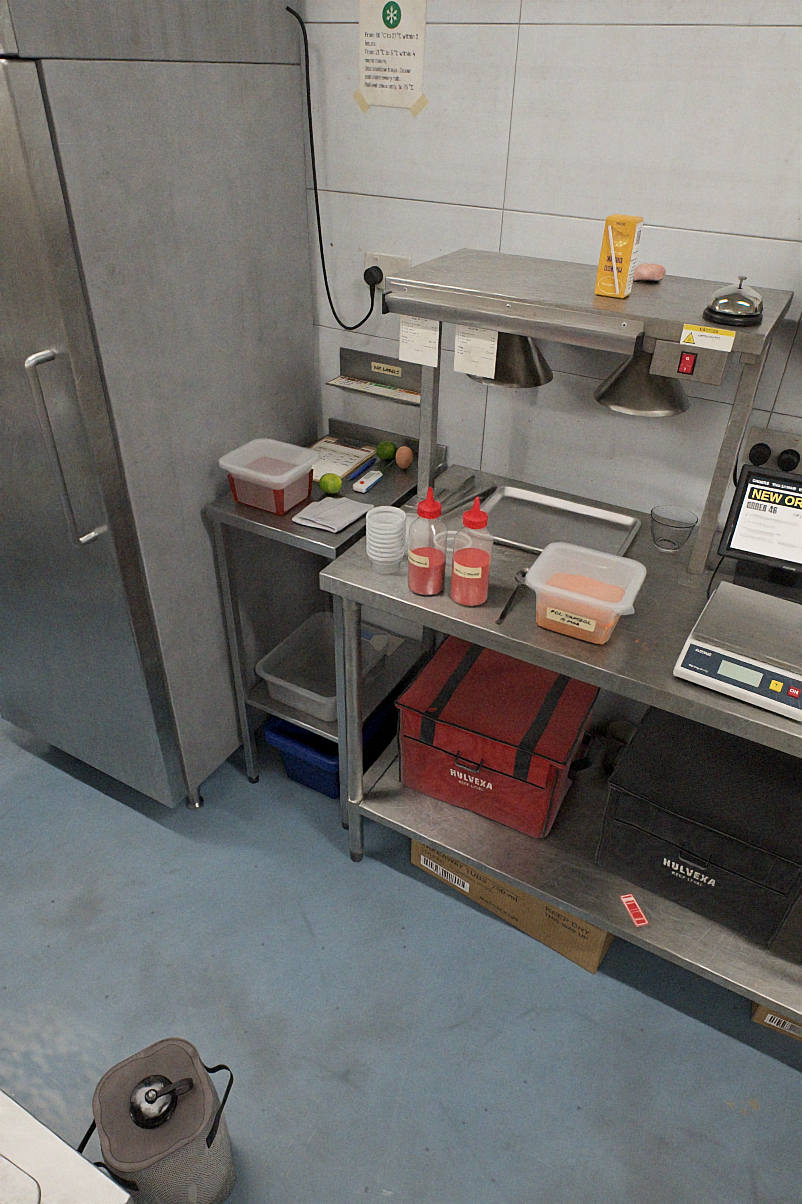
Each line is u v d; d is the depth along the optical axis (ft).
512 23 4.563
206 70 4.519
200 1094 4.190
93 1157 4.781
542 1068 5.271
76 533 4.879
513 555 5.103
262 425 5.988
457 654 6.264
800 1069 5.306
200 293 5.006
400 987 5.708
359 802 6.116
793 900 4.833
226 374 5.455
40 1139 2.294
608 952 5.975
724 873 5.040
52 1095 5.060
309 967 5.817
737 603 4.344
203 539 5.778
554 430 5.709
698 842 4.985
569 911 5.458
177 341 4.957
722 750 5.451
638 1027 5.512
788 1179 4.776
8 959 5.811
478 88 4.819
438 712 5.715
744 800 5.097
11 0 3.471
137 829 6.816
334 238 5.813
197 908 6.197
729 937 5.246
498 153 4.949
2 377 4.692
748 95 4.183
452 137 5.039
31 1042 5.328
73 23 3.749
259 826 6.875
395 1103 5.071
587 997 5.681
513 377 4.696
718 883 5.123
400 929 6.091
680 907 5.425
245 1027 5.445
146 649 5.589
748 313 3.709
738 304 3.700
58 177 3.921
